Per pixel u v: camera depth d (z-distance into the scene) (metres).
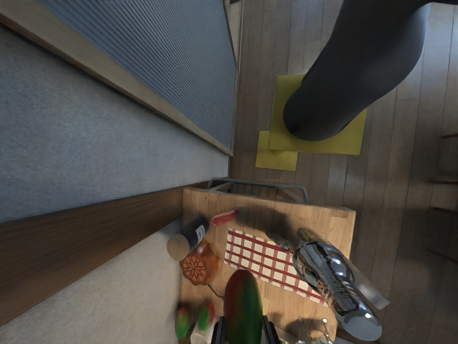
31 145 0.133
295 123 0.362
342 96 0.202
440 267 0.729
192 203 0.429
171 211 0.384
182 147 0.434
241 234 0.366
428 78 0.723
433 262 0.741
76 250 0.170
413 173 0.766
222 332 0.116
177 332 0.374
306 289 0.306
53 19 0.122
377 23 0.118
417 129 0.752
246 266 0.362
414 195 0.767
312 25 0.939
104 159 0.206
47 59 0.137
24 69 0.123
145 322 0.312
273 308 0.341
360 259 0.882
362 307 0.100
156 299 0.349
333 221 0.284
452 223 0.706
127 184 0.250
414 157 0.762
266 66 1.079
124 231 0.240
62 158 0.158
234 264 0.376
